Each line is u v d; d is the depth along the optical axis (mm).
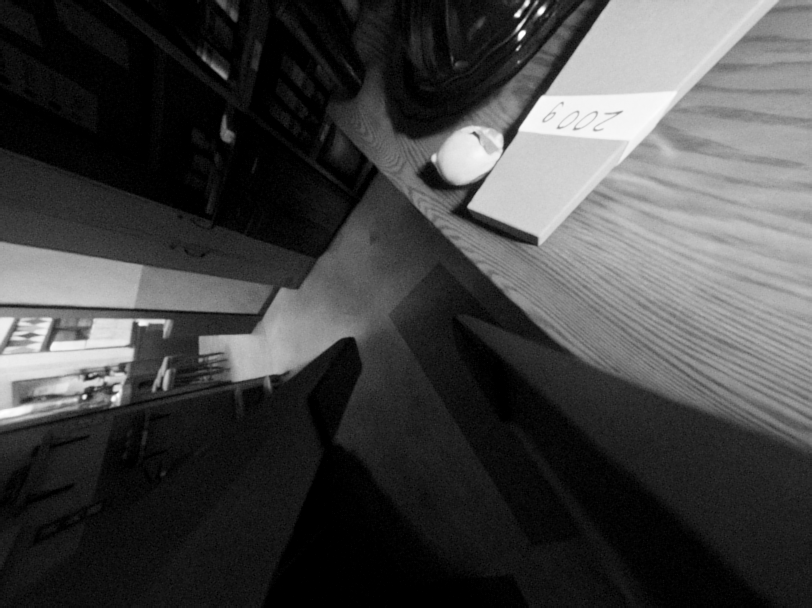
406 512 1259
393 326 1455
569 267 206
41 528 1282
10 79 1105
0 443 1369
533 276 223
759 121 162
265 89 1325
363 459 1512
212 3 1063
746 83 167
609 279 190
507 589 939
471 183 262
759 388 150
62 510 1334
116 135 1295
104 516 1381
